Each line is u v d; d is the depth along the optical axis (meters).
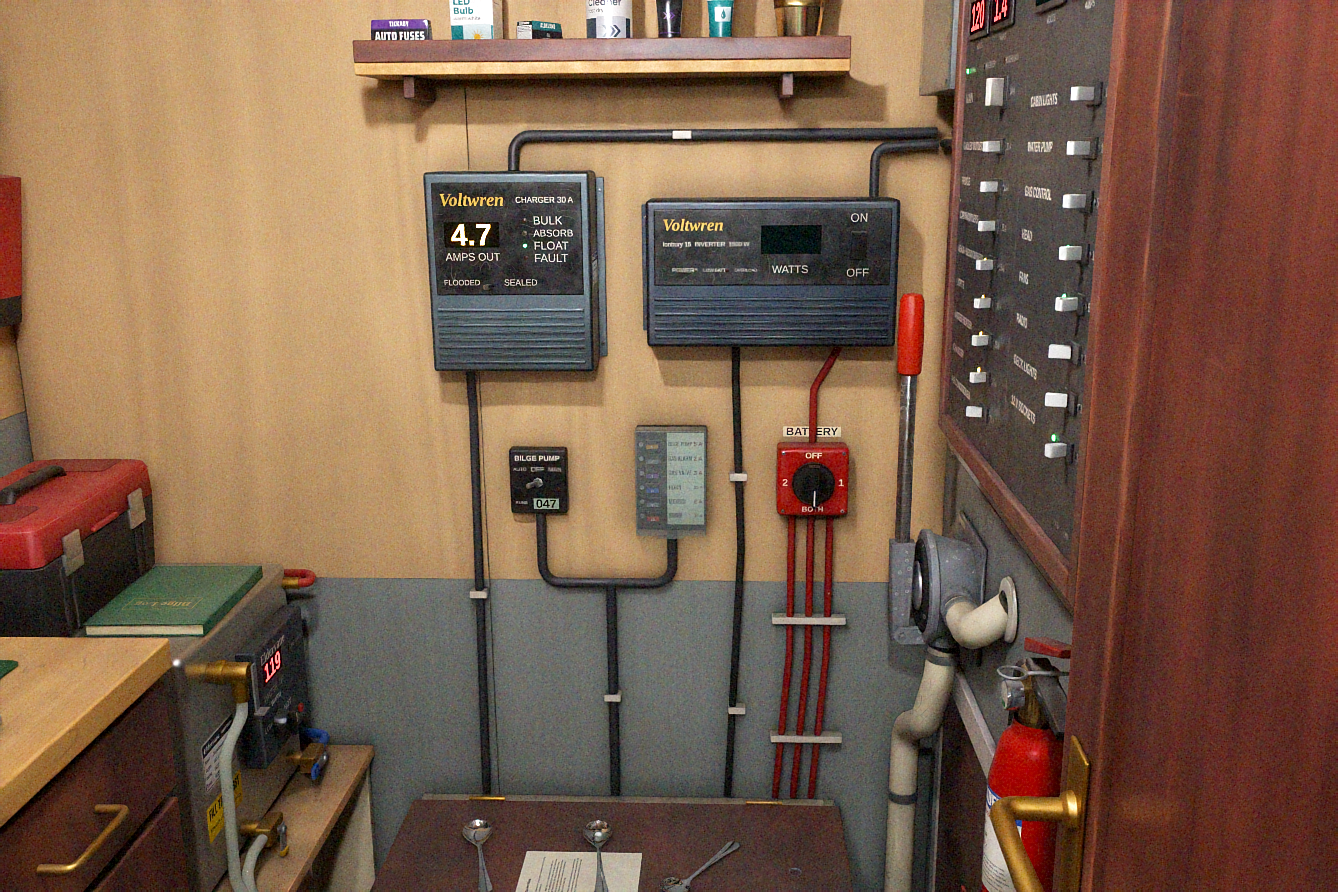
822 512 1.820
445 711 1.979
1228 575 0.550
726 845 1.819
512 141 1.727
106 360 1.853
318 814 1.791
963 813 1.747
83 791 1.152
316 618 1.947
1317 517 0.463
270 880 1.632
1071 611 1.170
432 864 1.783
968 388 1.330
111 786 1.204
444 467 1.874
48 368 1.860
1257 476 0.519
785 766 1.979
